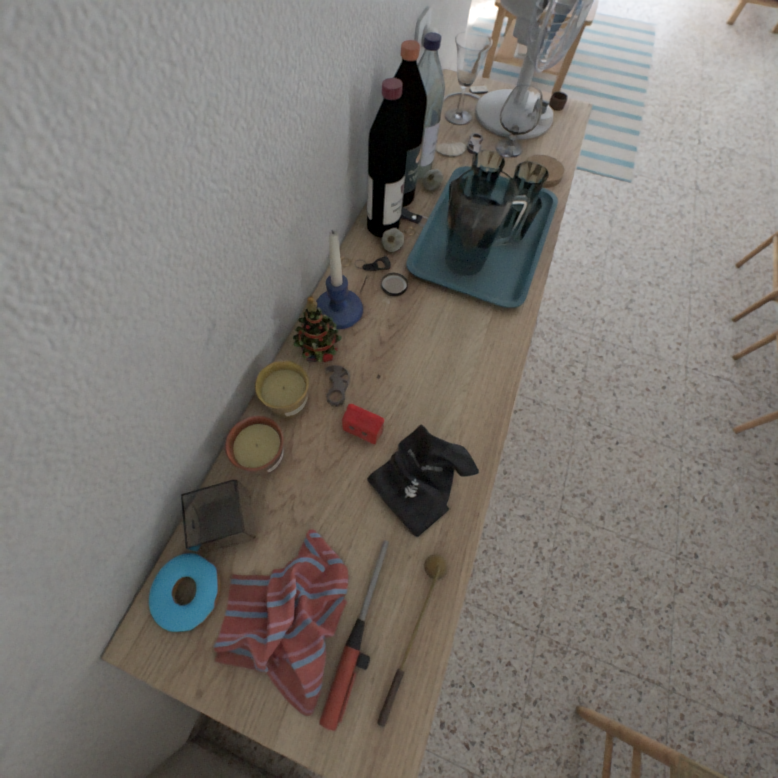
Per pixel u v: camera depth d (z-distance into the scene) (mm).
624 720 1234
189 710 1066
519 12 945
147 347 452
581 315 1903
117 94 322
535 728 1221
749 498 1540
